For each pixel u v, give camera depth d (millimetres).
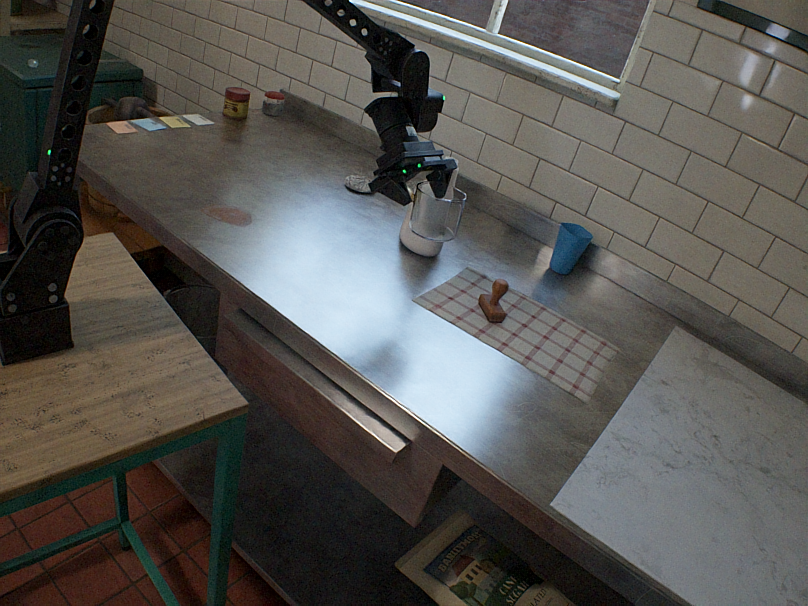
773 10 918
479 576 1243
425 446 757
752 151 1024
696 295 1178
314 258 1021
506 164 1363
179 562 1396
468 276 1108
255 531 1316
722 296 1144
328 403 809
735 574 635
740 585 622
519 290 1118
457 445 723
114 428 599
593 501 691
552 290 1156
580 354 975
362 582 1275
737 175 1056
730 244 1104
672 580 611
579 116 1219
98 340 704
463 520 1422
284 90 1711
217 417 659
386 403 778
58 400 607
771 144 998
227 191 1161
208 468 1429
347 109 1603
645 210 1196
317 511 1410
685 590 602
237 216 1079
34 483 518
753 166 1032
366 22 751
